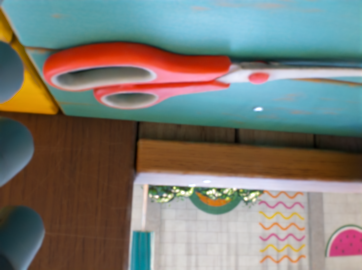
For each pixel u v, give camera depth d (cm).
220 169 29.7
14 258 6.8
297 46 15.1
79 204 27.7
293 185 36.6
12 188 27.0
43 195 27.3
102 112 27.2
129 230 28.2
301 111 25.2
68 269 26.5
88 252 27.0
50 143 28.2
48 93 24.4
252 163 30.4
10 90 6.1
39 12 13.0
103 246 27.3
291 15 12.7
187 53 16.2
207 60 16.0
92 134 29.0
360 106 23.4
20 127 7.5
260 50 15.6
